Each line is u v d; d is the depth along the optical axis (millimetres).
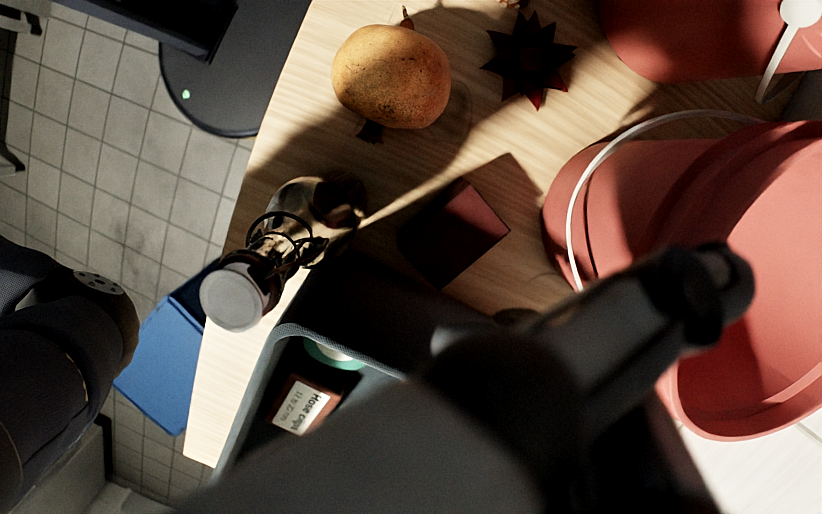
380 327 219
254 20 795
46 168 1171
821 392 143
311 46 267
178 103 863
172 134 1137
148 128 1128
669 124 279
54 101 1084
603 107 278
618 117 280
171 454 1687
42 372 118
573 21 255
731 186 117
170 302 991
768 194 185
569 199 253
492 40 258
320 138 292
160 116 1115
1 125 1108
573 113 281
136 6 513
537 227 315
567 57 256
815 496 158
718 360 196
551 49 248
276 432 393
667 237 140
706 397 172
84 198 1214
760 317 193
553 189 289
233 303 113
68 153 1152
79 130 1124
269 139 292
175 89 849
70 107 1094
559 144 290
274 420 348
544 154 293
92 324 176
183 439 1636
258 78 846
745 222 214
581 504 53
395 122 229
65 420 120
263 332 354
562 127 285
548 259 324
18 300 190
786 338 172
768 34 134
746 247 215
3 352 111
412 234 268
